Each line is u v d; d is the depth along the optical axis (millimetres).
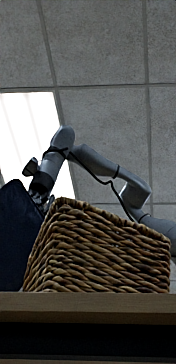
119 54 3405
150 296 1123
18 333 1163
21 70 3554
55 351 1135
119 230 1394
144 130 3906
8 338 1159
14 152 4171
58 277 1245
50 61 3474
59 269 1256
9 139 4062
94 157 1907
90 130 3940
